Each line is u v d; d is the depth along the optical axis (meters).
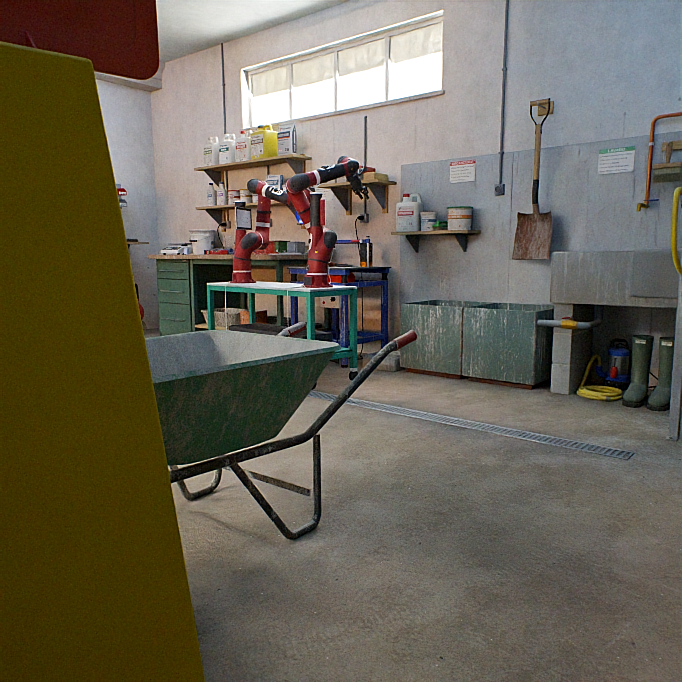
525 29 4.110
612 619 1.453
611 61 3.799
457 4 4.397
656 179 3.647
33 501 0.549
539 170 4.039
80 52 0.609
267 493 2.200
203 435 1.578
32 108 0.547
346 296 4.536
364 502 2.117
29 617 0.549
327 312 5.404
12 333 0.538
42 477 0.554
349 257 5.267
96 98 0.580
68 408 0.566
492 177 4.357
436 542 1.826
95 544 0.582
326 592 1.562
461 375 4.161
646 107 3.703
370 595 1.548
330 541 1.834
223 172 6.168
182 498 2.162
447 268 4.664
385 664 1.293
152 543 0.616
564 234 4.079
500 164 4.291
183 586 0.636
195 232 6.112
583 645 1.358
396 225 4.713
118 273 0.593
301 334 4.075
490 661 1.303
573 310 3.642
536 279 4.232
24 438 0.544
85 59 0.575
